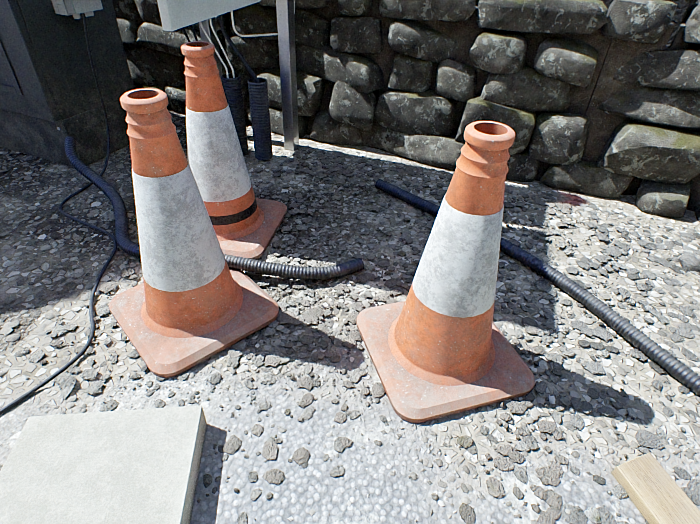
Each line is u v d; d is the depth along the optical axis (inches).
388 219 50.82
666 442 29.95
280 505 26.10
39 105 53.03
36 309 38.20
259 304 37.84
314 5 57.04
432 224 49.65
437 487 27.15
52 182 55.50
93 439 26.85
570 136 52.88
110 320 37.50
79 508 23.81
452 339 30.32
